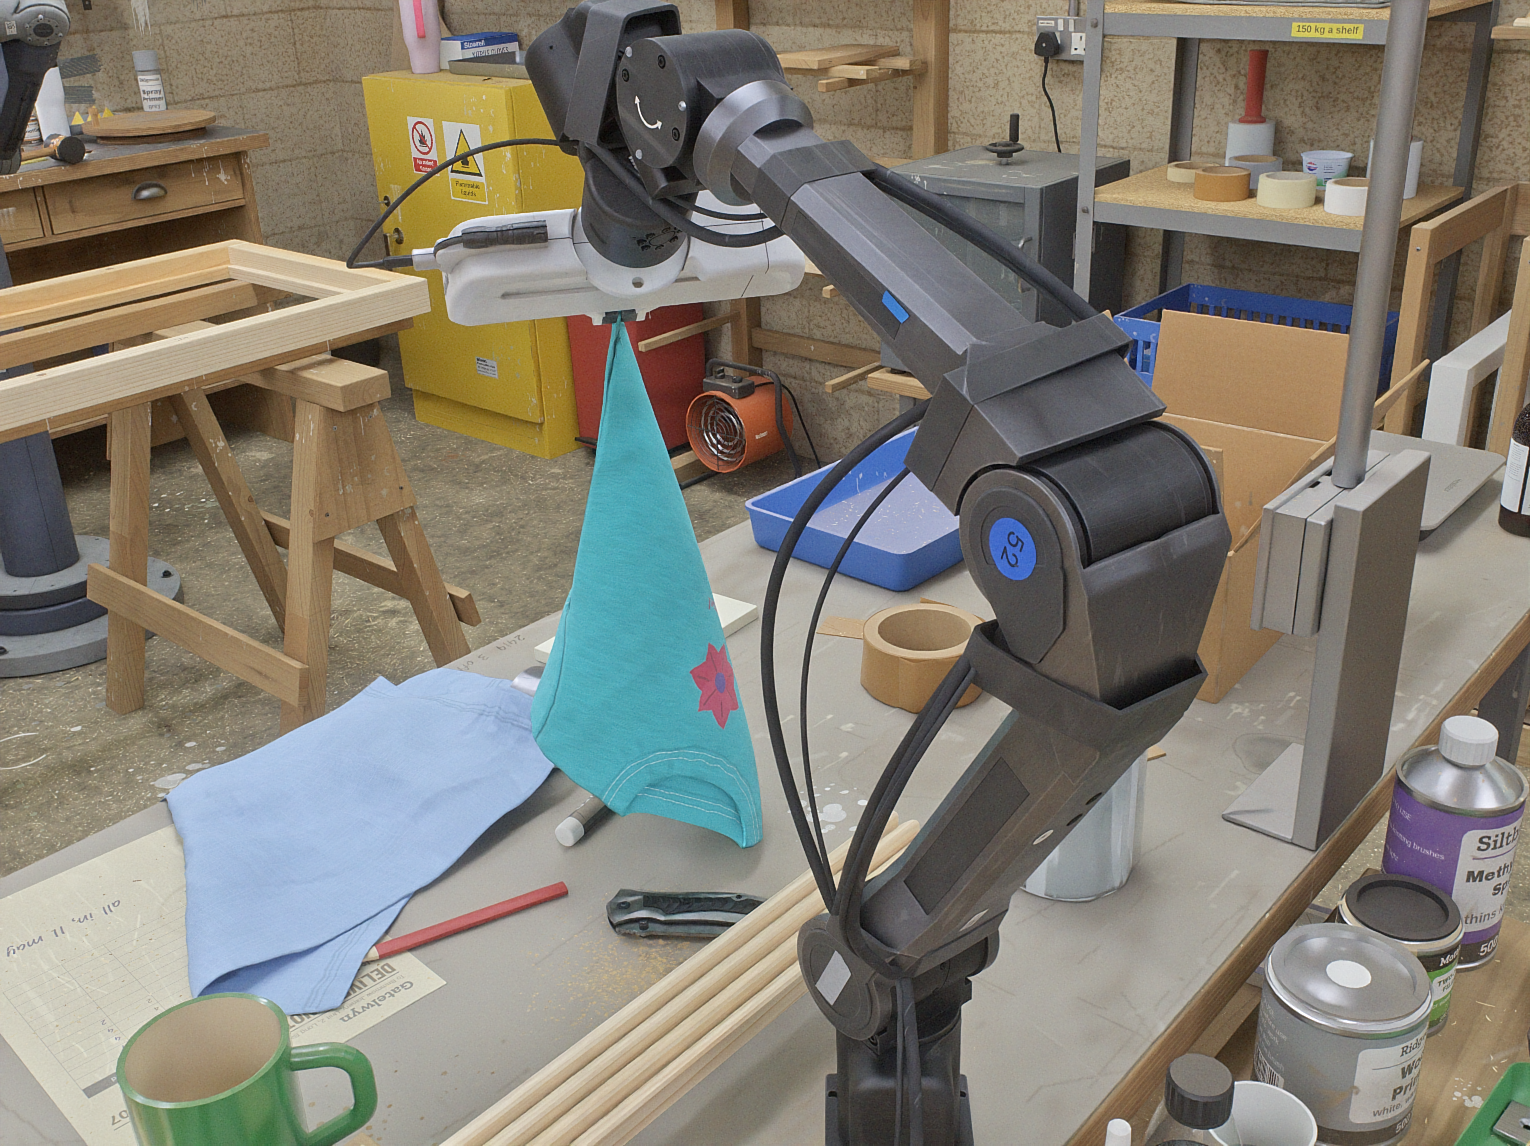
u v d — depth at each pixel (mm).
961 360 574
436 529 3819
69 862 1071
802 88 3772
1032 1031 879
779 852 1049
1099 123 3286
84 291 2735
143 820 1116
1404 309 2531
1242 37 2629
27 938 993
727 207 819
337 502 2532
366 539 3778
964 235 638
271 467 4278
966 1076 842
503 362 4195
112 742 2915
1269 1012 883
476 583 3515
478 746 1128
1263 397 1394
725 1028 799
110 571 2943
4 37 2985
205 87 4684
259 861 1028
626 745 983
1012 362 566
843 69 3236
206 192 4086
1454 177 2852
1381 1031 839
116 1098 857
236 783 1122
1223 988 935
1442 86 2815
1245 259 3176
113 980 951
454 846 1048
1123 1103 849
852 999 731
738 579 1457
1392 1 864
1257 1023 978
